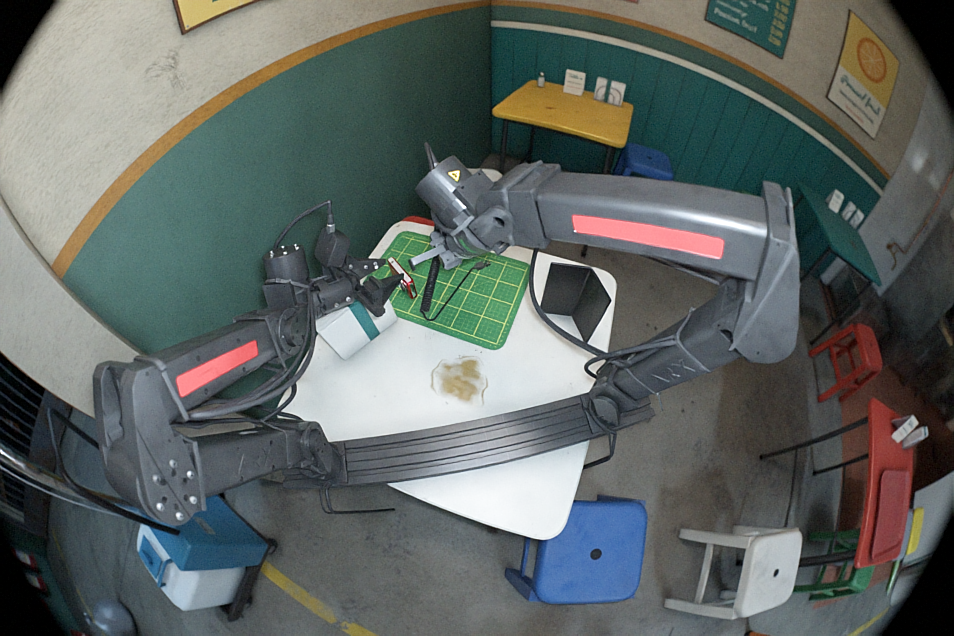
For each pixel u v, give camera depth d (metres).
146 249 0.449
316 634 0.729
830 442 0.959
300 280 0.395
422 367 0.617
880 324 1.019
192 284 0.603
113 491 0.879
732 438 1.113
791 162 1.202
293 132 0.739
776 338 0.167
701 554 0.853
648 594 0.802
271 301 0.382
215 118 0.494
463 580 0.910
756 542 0.535
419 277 0.734
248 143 0.618
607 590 0.549
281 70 0.592
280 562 0.900
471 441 0.500
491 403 0.575
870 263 0.778
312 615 0.781
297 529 0.992
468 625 0.802
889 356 0.964
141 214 0.410
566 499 0.474
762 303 0.160
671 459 1.107
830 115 0.781
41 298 0.177
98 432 0.115
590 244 0.258
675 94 1.364
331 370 0.616
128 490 0.107
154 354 0.180
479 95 1.753
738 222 0.158
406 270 0.747
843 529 0.619
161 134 0.382
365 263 0.534
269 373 0.969
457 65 1.375
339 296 0.454
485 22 1.405
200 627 0.588
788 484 0.918
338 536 0.992
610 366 0.424
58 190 0.183
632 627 0.726
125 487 0.107
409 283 0.656
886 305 1.078
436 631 0.786
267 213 0.774
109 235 0.343
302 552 0.939
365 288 0.460
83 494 0.218
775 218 0.139
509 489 0.490
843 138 0.802
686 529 0.907
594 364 0.608
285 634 0.701
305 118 0.754
